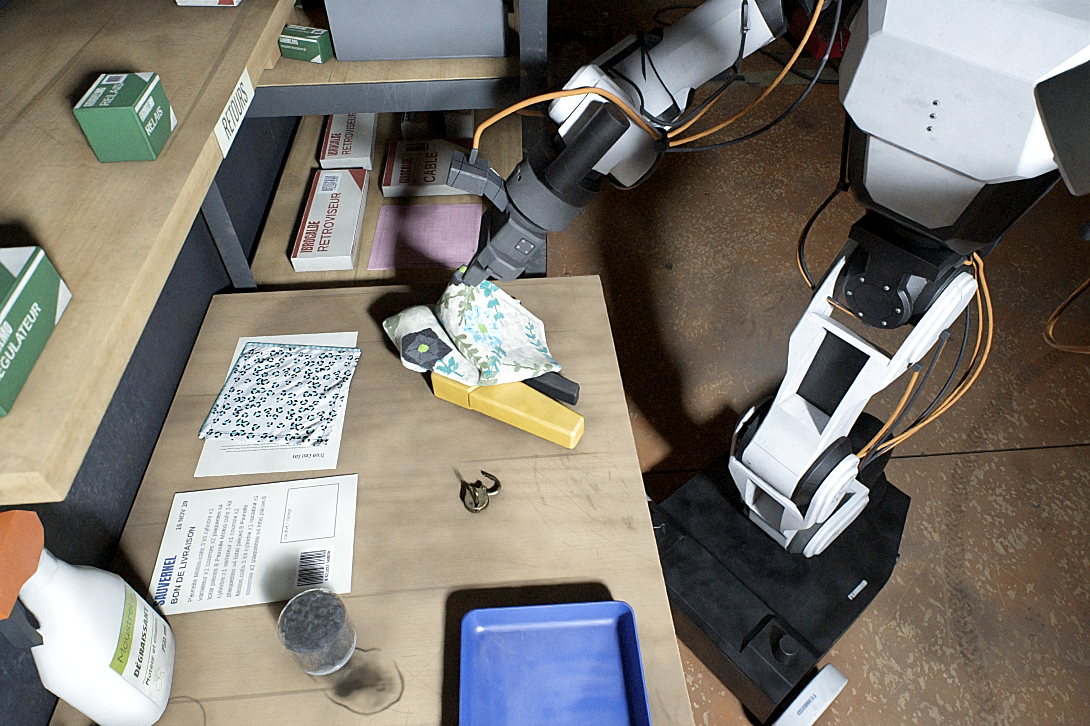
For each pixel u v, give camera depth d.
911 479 1.877
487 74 0.891
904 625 1.600
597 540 0.761
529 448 0.848
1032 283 2.445
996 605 1.633
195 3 0.624
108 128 0.422
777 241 2.619
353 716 0.638
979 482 1.870
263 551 0.751
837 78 3.585
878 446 1.122
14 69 0.535
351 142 1.388
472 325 0.872
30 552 0.499
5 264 0.316
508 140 1.448
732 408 2.052
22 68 0.536
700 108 0.924
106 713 0.587
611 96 0.676
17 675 0.605
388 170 1.325
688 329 2.287
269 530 0.768
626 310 2.353
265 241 1.207
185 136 0.462
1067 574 1.686
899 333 2.271
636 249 2.587
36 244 0.380
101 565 0.737
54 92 0.507
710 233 2.655
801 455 1.116
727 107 3.368
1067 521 1.787
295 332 0.991
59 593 0.525
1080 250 2.575
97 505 0.736
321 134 1.468
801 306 2.364
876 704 1.482
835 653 1.557
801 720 1.295
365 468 0.828
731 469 1.310
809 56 3.775
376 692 0.652
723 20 0.864
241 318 1.012
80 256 0.372
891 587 1.664
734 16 0.858
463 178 0.750
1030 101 0.652
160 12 0.616
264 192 1.323
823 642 1.404
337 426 0.872
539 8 0.826
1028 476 1.883
